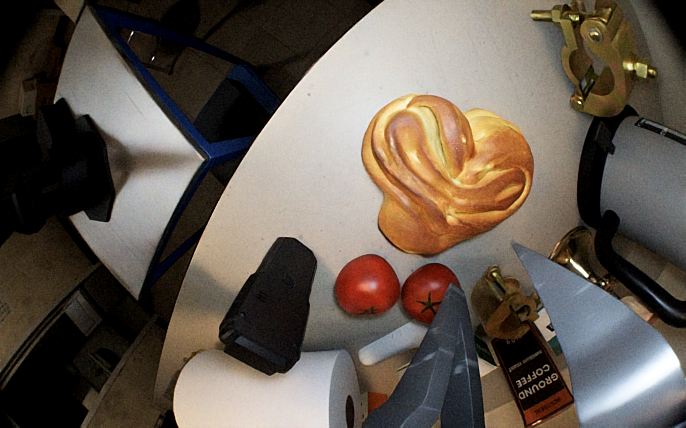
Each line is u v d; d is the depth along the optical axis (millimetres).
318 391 197
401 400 62
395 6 112
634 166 86
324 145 174
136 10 486
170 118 188
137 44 625
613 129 106
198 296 275
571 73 99
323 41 758
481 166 129
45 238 937
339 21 704
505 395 302
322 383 206
